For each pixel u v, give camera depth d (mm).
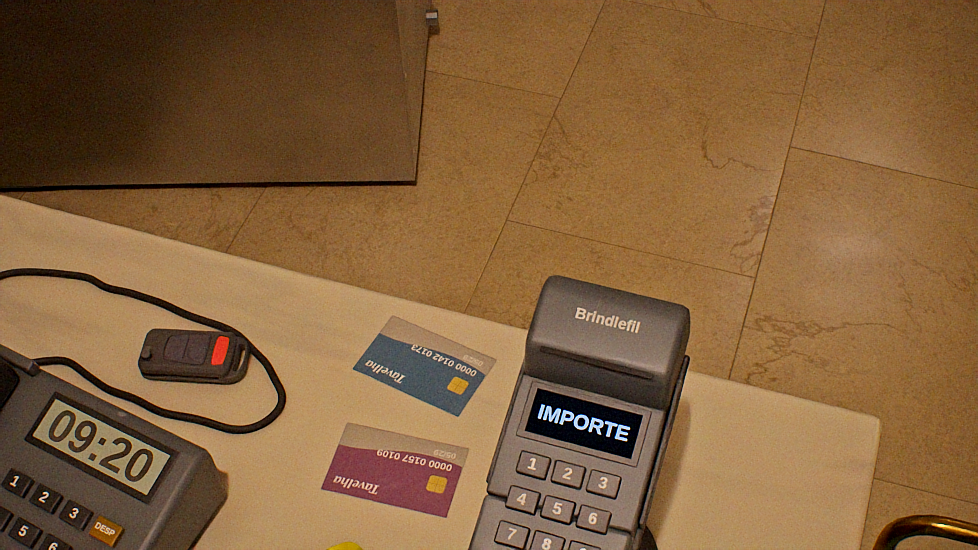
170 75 1867
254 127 1945
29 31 1805
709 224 1989
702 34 2300
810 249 1948
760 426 839
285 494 816
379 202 2043
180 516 759
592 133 2134
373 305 918
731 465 820
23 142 1975
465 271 1941
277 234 2004
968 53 2250
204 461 766
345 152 1982
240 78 1871
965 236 1956
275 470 828
